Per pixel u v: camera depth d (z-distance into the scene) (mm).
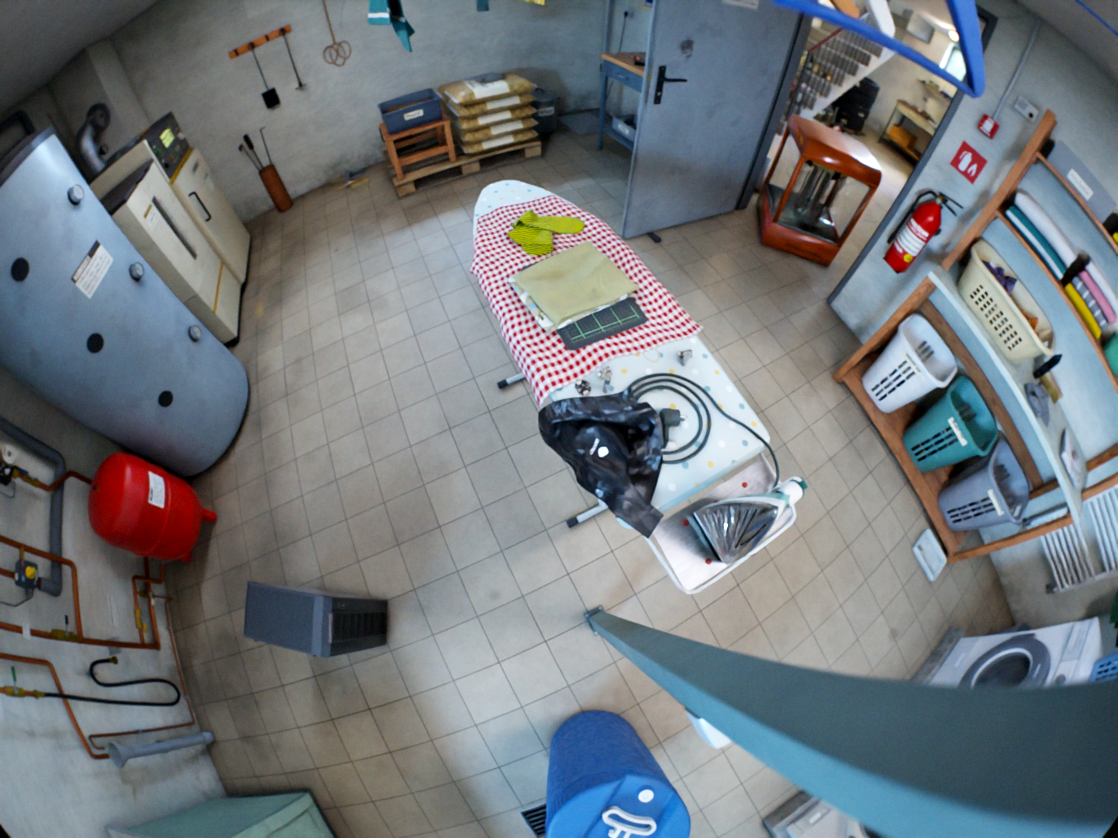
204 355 1430
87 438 1076
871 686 137
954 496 1345
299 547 1481
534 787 1069
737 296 2146
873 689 133
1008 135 660
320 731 1112
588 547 1522
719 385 849
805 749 129
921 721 86
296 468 1651
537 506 1599
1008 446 1142
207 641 1220
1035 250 692
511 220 1106
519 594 1435
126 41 788
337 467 1660
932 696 94
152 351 1090
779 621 1352
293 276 2255
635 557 1501
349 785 1008
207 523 1492
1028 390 836
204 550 1427
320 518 1547
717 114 1721
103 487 898
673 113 1634
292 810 756
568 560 1498
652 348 891
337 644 971
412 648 1320
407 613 1384
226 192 2305
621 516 705
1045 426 789
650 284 981
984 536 1395
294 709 1143
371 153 2813
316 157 2566
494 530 1551
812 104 3090
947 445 1437
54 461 793
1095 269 447
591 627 1371
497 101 2301
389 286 2169
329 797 963
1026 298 880
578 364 869
